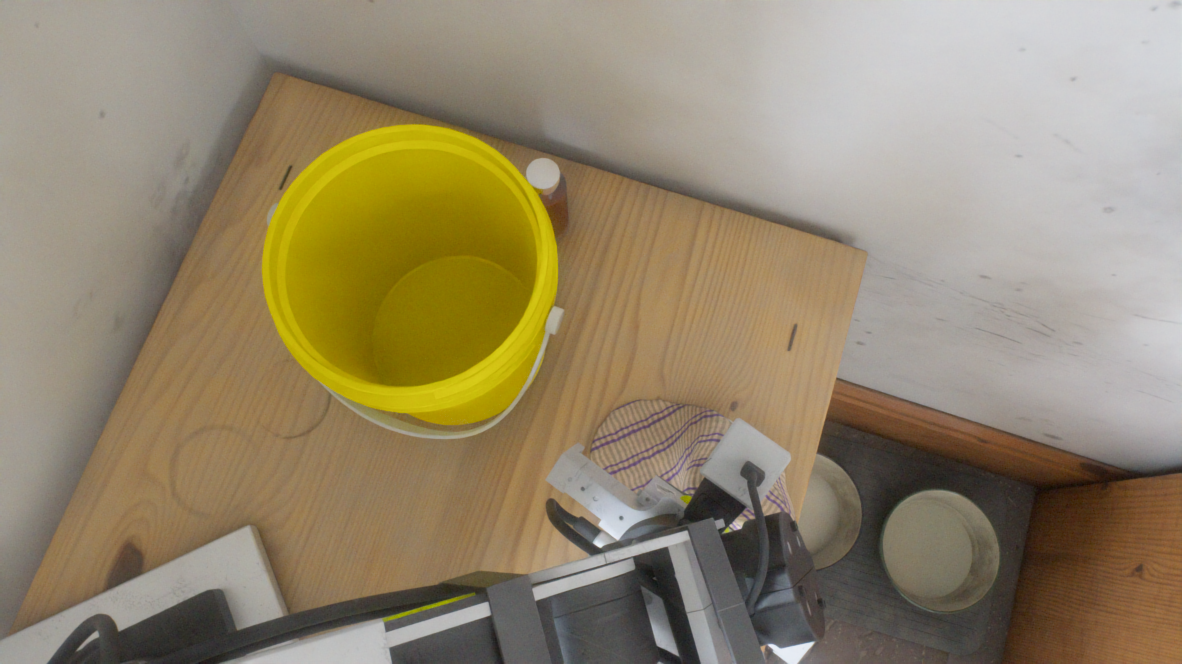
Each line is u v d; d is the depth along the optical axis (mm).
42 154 540
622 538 465
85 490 646
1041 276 673
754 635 345
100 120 581
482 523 642
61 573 630
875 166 599
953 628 1219
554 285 499
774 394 669
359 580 631
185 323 681
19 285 555
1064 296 693
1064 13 409
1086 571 1076
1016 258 659
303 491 647
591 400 667
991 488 1271
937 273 731
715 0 485
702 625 361
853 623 1221
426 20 607
